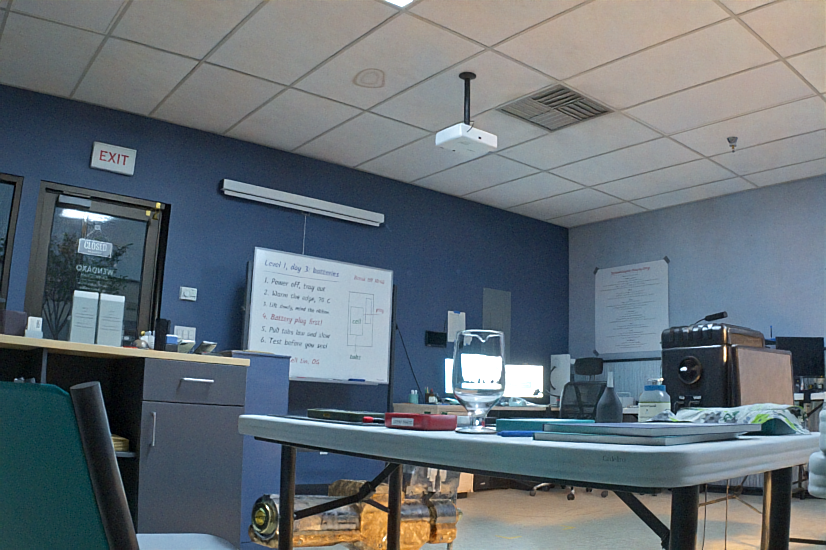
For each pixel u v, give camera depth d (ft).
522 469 3.111
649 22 11.299
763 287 19.132
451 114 15.839
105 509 1.312
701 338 8.970
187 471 9.232
